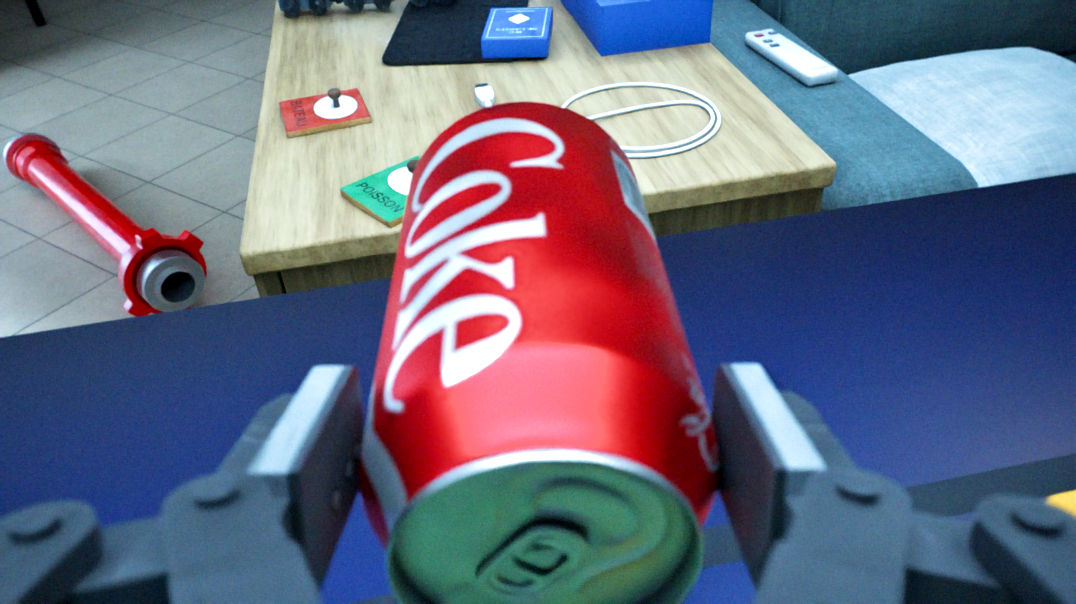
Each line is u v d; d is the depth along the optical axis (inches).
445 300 5.45
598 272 5.59
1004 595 3.60
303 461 4.28
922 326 16.31
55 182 77.00
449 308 5.35
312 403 4.92
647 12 31.29
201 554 3.49
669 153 25.31
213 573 3.07
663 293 6.09
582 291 5.33
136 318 17.67
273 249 22.33
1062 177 20.52
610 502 4.86
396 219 22.78
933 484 13.24
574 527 4.97
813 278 17.71
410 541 5.01
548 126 7.43
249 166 87.80
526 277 5.40
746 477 4.80
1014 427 14.13
